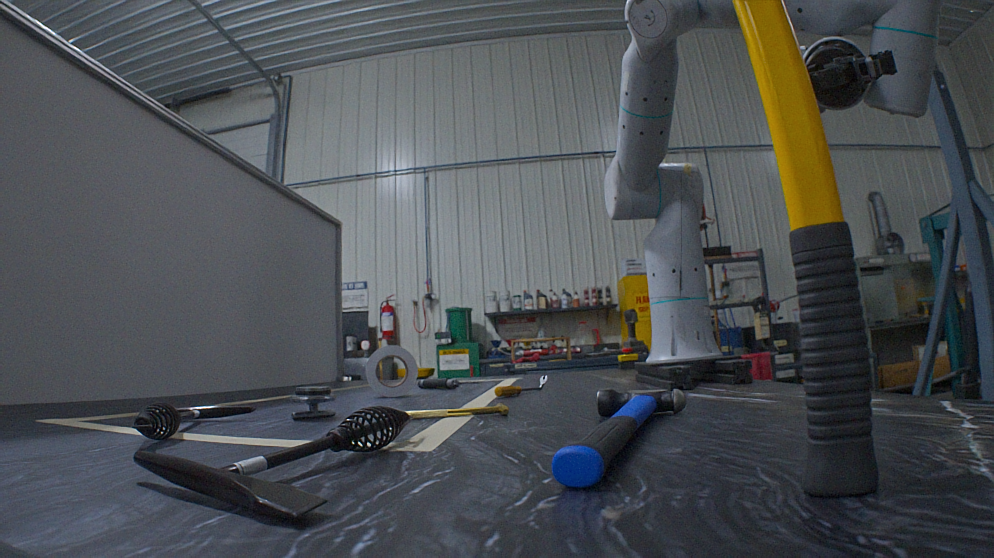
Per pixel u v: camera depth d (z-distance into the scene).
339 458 0.379
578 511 0.223
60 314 0.763
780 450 0.285
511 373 2.836
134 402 0.843
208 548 0.172
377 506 0.246
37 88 0.697
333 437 0.362
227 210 1.367
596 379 1.304
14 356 0.646
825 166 0.203
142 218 1.013
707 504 0.207
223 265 1.335
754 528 0.168
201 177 1.245
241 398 1.042
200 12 4.387
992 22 4.220
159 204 1.073
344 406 0.853
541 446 0.404
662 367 0.836
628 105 0.846
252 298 1.477
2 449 0.297
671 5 0.663
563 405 0.717
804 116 0.209
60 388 0.742
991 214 1.305
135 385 0.949
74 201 0.809
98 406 0.722
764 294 2.732
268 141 6.118
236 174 1.419
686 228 0.934
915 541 0.118
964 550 0.100
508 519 0.219
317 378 1.876
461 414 0.648
